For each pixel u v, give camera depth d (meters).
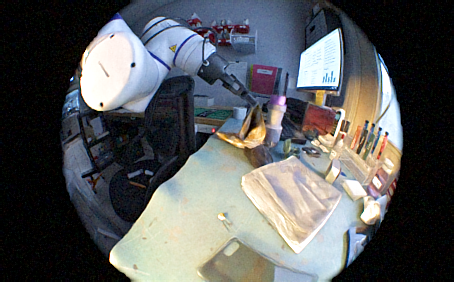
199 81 1.212
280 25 0.765
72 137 1.418
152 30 0.144
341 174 0.233
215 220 0.140
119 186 0.438
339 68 0.258
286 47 0.872
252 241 0.114
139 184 0.484
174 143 0.480
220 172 0.237
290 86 1.038
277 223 0.131
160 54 0.177
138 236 0.088
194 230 0.122
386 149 0.190
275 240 0.113
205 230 0.124
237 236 0.120
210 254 0.095
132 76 0.080
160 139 0.622
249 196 0.182
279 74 0.904
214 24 0.806
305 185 0.191
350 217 0.112
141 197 0.431
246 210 0.159
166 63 0.202
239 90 0.241
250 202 0.173
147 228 0.105
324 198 0.157
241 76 1.102
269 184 0.195
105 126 1.161
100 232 0.272
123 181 0.478
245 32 0.861
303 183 0.197
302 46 0.819
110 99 0.075
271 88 1.030
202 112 0.782
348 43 0.317
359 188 0.158
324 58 0.347
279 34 0.821
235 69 1.084
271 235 0.120
